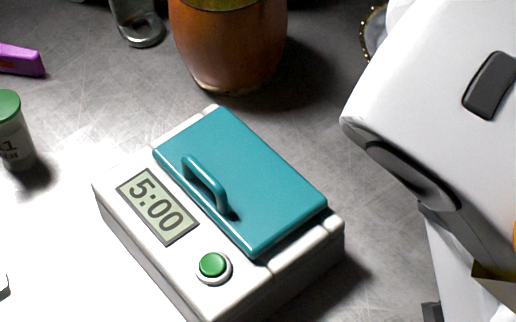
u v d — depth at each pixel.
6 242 0.690
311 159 0.712
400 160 0.257
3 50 0.807
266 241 0.592
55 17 0.872
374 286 0.626
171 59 0.811
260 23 0.704
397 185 0.685
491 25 0.265
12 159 0.722
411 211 0.667
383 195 0.680
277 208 0.609
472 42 0.263
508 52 0.261
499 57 0.259
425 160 0.252
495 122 0.253
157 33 0.824
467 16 0.267
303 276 0.616
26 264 0.673
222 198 0.597
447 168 0.250
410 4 0.364
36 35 0.856
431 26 0.267
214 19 0.695
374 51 0.781
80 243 0.681
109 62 0.818
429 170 0.252
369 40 0.783
